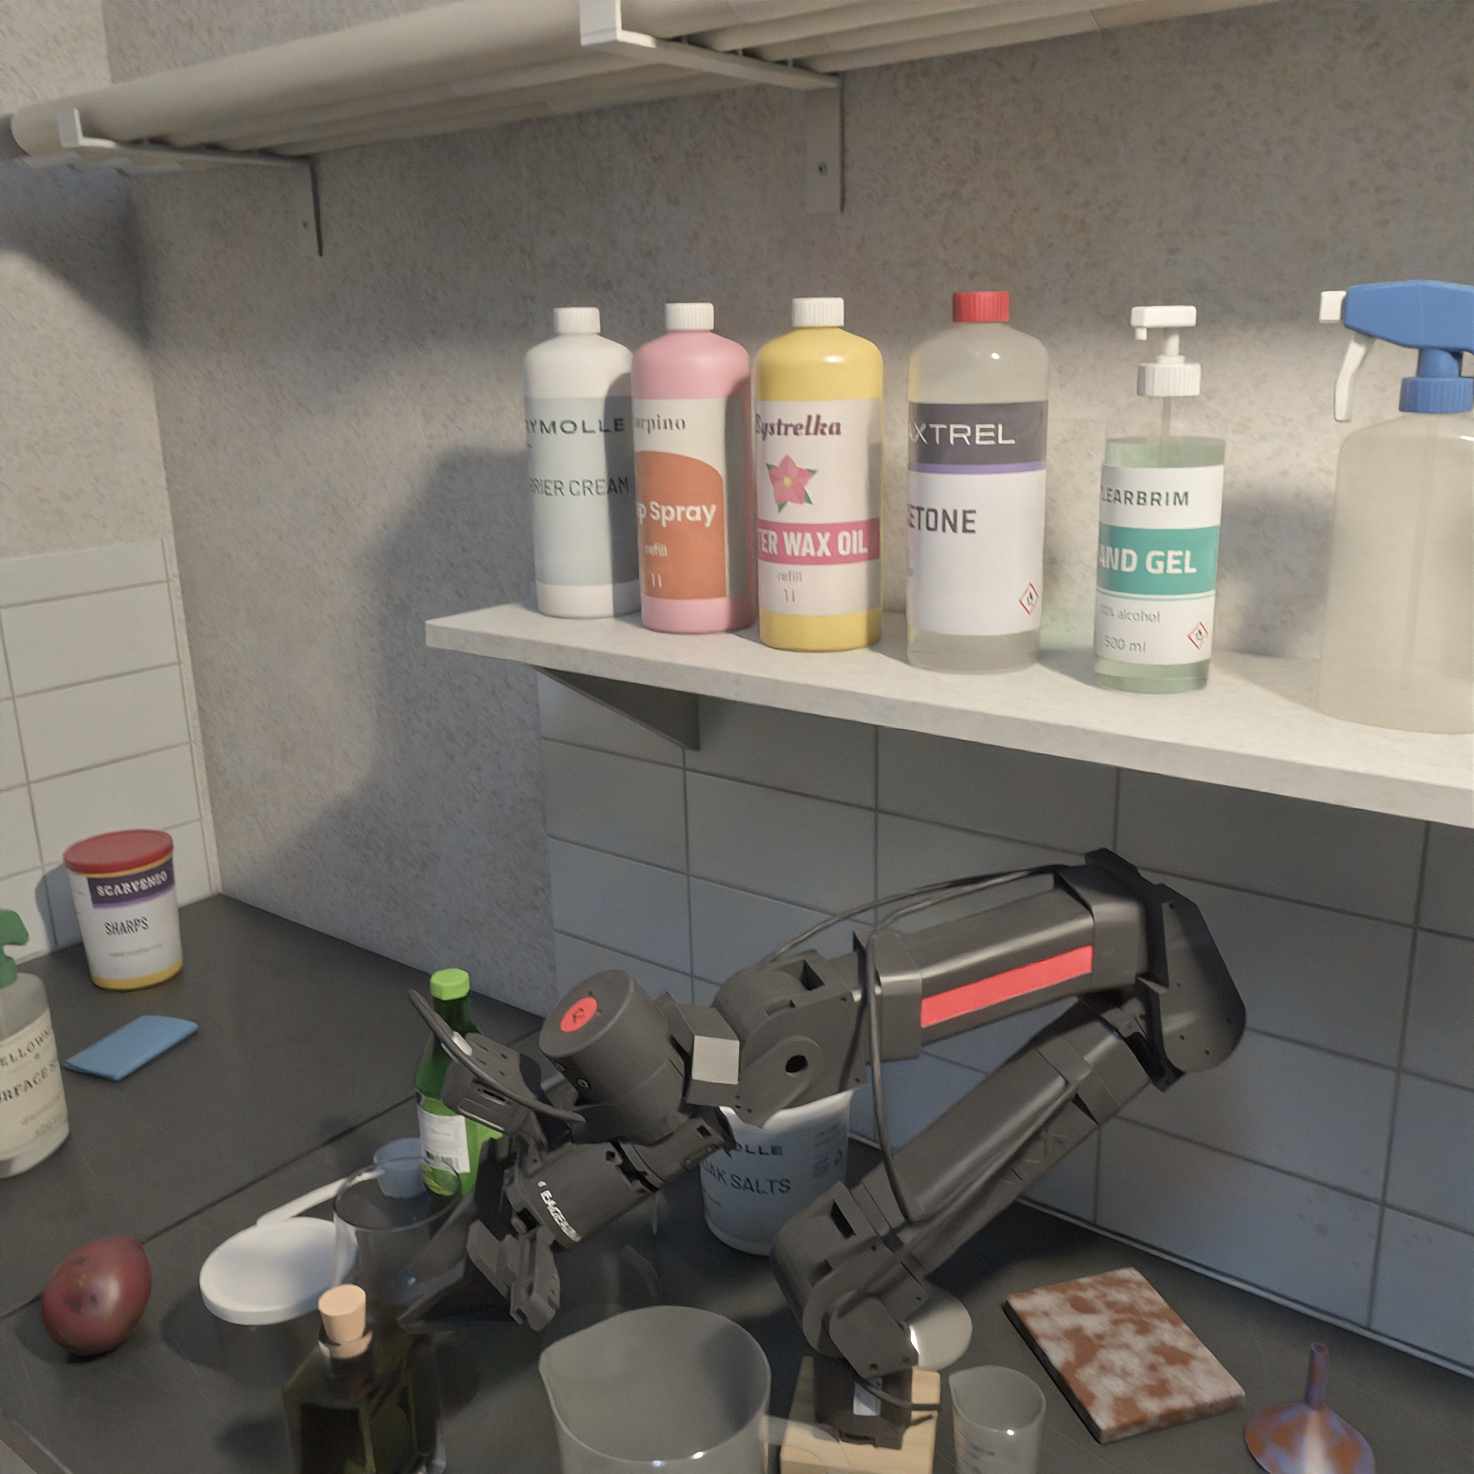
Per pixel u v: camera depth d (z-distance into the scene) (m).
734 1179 1.042
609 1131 0.754
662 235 1.128
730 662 0.925
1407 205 0.798
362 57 0.979
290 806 1.662
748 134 1.056
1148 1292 0.987
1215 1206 1.015
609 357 1.030
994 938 0.798
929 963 0.784
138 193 1.560
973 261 0.969
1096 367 0.933
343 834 1.607
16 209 1.485
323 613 1.531
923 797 1.088
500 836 1.433
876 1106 0.729
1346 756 0.695
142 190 1.554
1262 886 0.937
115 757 1.656
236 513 1.588
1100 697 0.815
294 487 1.510
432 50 0.938
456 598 1.388
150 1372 0.955
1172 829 0.967
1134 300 0.907
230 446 1.565
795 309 0.915
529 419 1.052
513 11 0.886
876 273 1.017
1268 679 0.846
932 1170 0.830
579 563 1.061
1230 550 0.906
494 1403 0.919
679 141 1.096
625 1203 0.766
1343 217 0.820
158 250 1.562
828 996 0.759
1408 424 0.825
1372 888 0.892
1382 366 0.826
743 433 0.988
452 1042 0.721
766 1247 1.054
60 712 1.596
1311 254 0.835
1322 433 0.855
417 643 1.443
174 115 1.135
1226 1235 1.015
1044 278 0.940
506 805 1.415
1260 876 0.936
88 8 1.511
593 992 0.761
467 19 0.911
